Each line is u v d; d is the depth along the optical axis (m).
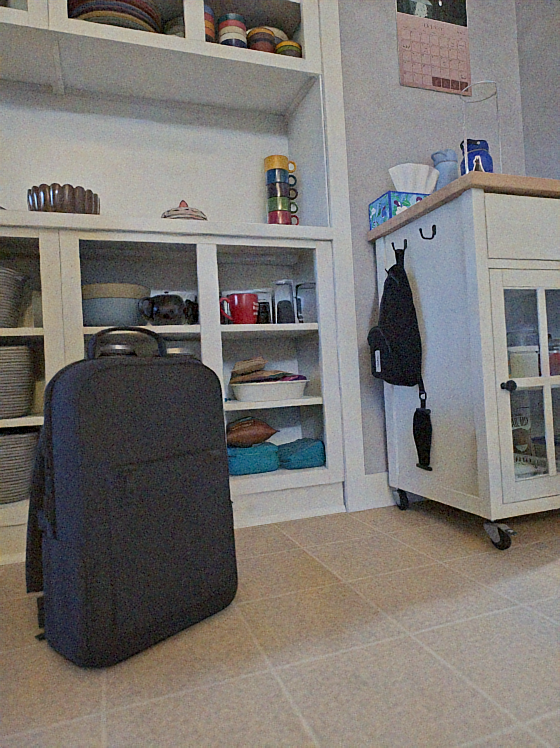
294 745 0.572
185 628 0.838
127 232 1.348
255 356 1.768
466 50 1.737
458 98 1.728
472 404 1.200
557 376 1.225
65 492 0.735
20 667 0.766
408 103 1.660
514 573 1.013
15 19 1.274
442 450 1.316
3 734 0.618
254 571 1.099
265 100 1.725
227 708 0.644
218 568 0.865
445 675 0.688
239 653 0.772
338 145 1.550
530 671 0.686
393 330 1.362
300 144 1.724
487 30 1.779
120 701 0.670
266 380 1.641
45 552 0.764
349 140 1.583
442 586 0.971
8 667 0.768
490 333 1.160
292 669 0.722
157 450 0.794
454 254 1.235
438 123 1.697
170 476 0.798
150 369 0.815
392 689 0.664
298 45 1.564
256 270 1.779
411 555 1.143
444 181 1.610
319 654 0.757
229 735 0.594
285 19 1.628
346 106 1.583
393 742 0.569
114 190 1.631
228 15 1.482
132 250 1.573
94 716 0.642
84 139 1.605
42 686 0.714
